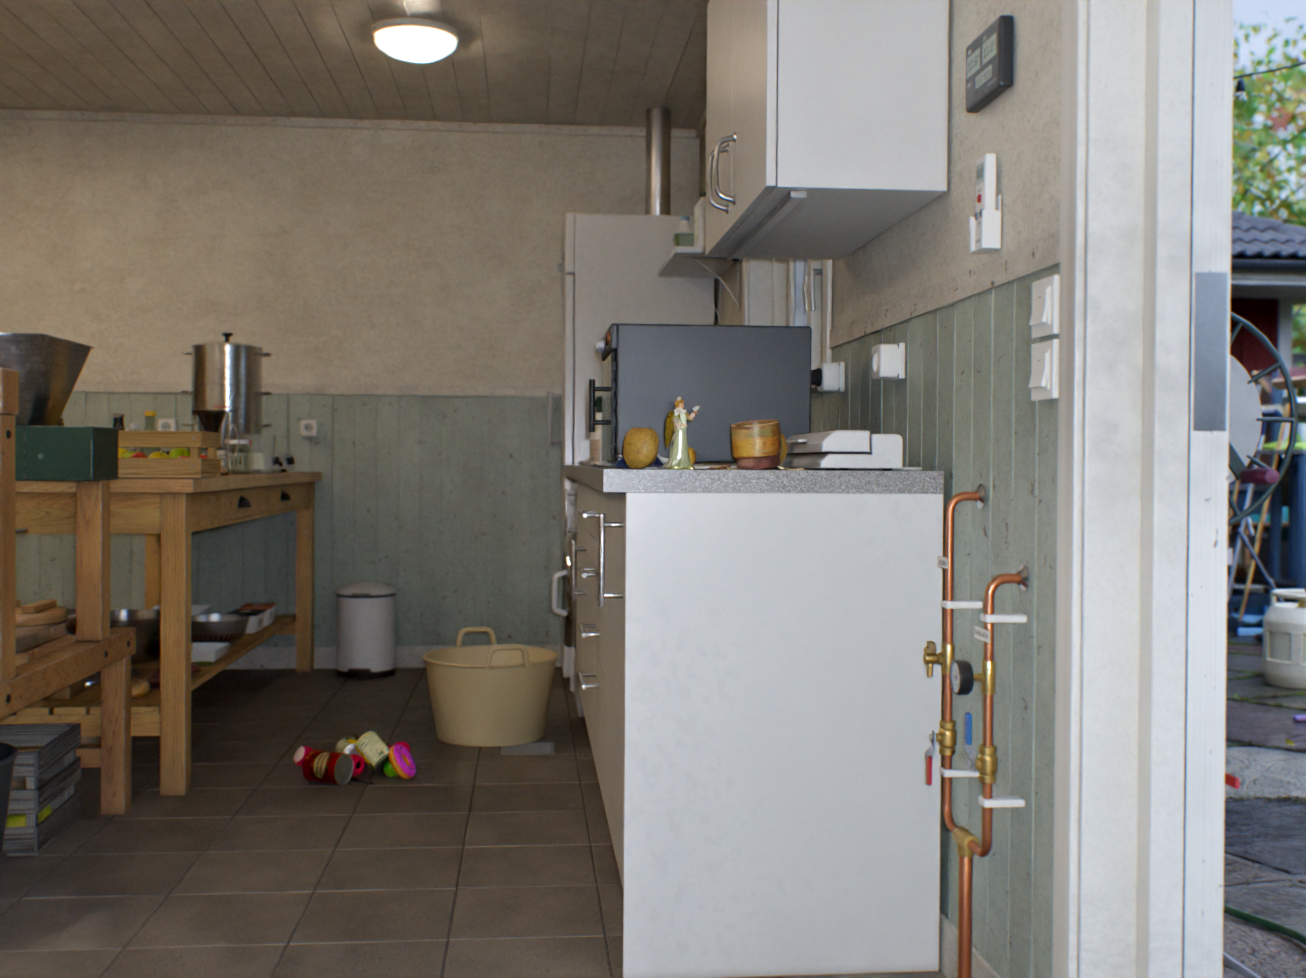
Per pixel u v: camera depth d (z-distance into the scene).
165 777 3.527
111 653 3.225
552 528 5.784
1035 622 1.947
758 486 2.299
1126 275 1.769
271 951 2.415
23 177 5.565
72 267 5.587
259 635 4.972
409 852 3.030
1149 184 1.759
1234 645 6.629
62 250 5.583
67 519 3.499
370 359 5.705
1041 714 1.918
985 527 2.155
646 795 2.288
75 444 3.073
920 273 2.526
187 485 3.496
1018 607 2.010
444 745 4.169
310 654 5.591
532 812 3.382
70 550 5.600
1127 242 1.769
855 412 3.018
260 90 5.243
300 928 2.535
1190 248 1.744
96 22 4.437
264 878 2.835
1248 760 4.042
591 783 3.691
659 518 2.284
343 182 5.685
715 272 5.033
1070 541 1.781
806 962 2.318
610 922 2.578
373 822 3.280
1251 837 3.202
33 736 3.288
